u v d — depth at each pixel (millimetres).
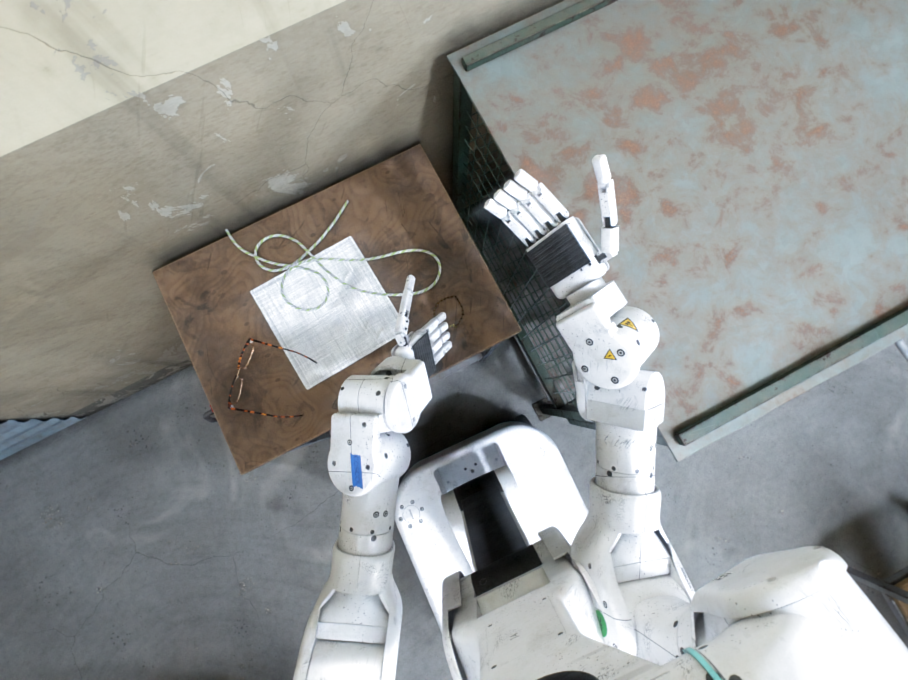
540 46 779
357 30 687
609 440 602
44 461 1665
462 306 949
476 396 1696
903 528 1629
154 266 1002
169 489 1651
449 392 1698
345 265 960
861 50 777
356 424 598
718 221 736
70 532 1631
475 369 1710
